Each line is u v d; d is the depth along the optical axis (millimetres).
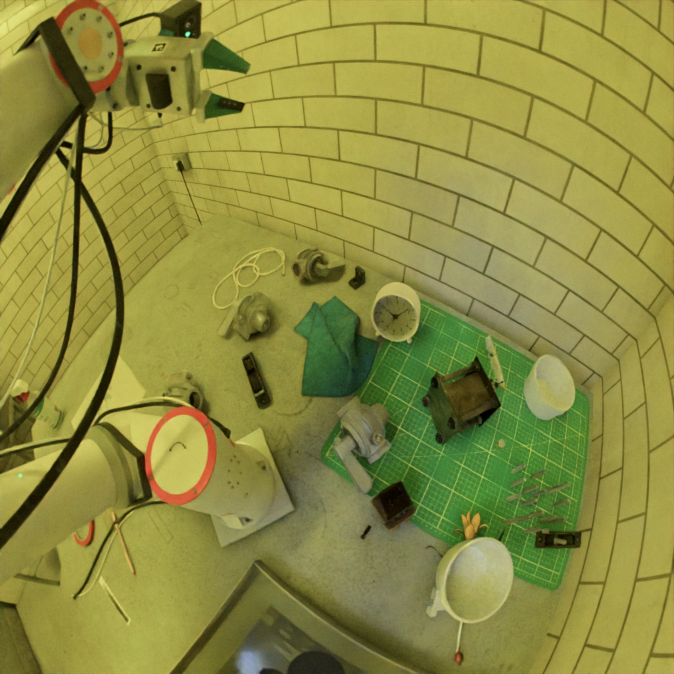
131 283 1411
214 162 967
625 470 280
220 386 576
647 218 224
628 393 354
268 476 422
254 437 493
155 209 1371
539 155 348
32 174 56
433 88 394
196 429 286
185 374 535
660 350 258
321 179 742
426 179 555
